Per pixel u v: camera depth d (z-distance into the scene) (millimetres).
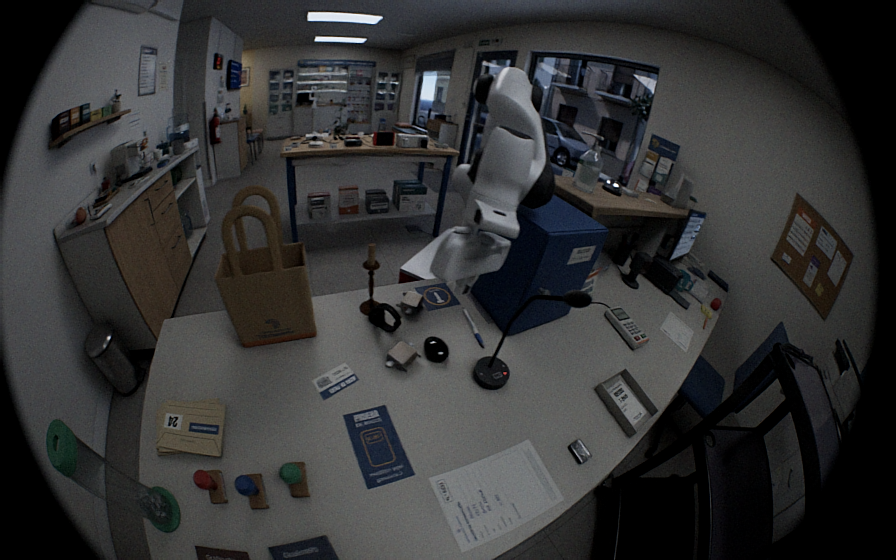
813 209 470
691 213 958
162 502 176
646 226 1268
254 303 469
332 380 510
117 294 726
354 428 437
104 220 552
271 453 356
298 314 534
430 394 526
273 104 5325
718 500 282
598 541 671
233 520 229
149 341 945
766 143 763
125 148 790
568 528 755
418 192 2446
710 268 1459
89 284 586
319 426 425
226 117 3191
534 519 324
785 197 722
